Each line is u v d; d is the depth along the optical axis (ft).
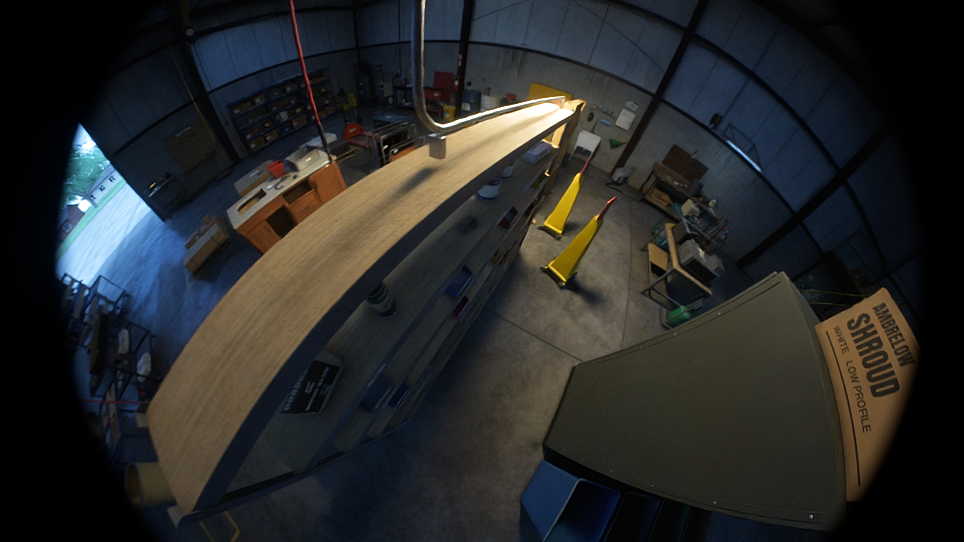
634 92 10.574
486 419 5.323
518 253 9.125
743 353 1.451
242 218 4.148
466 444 4.824
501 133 2.248
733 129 7.883
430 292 2.077
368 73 17.349
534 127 2.633
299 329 0.723
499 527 3.399
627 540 2.113
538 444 5.020
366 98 19.649
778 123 4.989
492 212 2.921
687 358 2.390
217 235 5.917
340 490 3.247
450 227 2.632
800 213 6.493
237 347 0.575
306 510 2.488
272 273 0.834
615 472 2.234
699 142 10.107
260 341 0.634
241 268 6.225
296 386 0.937
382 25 13.141
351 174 11.016
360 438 1.861
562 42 10.442
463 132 2.112
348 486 3.395
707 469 1.047
